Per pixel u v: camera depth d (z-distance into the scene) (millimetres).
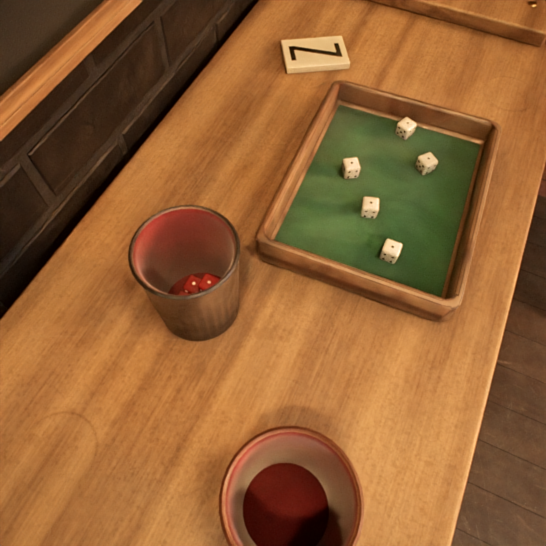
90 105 440
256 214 477
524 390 1325
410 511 348
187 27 538
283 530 336
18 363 401
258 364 402
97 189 498
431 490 355
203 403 386
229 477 269
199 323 371
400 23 629
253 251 456
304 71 579
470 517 1171
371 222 461
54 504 349
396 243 431
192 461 364
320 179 487
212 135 529
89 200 493
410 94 563
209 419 379
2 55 310
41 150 404
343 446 370
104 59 436
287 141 525
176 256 405
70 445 369
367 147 508
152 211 479
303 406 385
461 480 358
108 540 338
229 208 481
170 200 485
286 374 397
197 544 337
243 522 333
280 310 426
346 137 515
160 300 336
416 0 624
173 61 538
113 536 340
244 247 458
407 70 583
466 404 386
